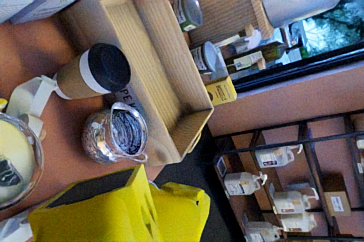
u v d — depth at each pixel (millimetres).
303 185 2738
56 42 425
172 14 578
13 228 324
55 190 378
